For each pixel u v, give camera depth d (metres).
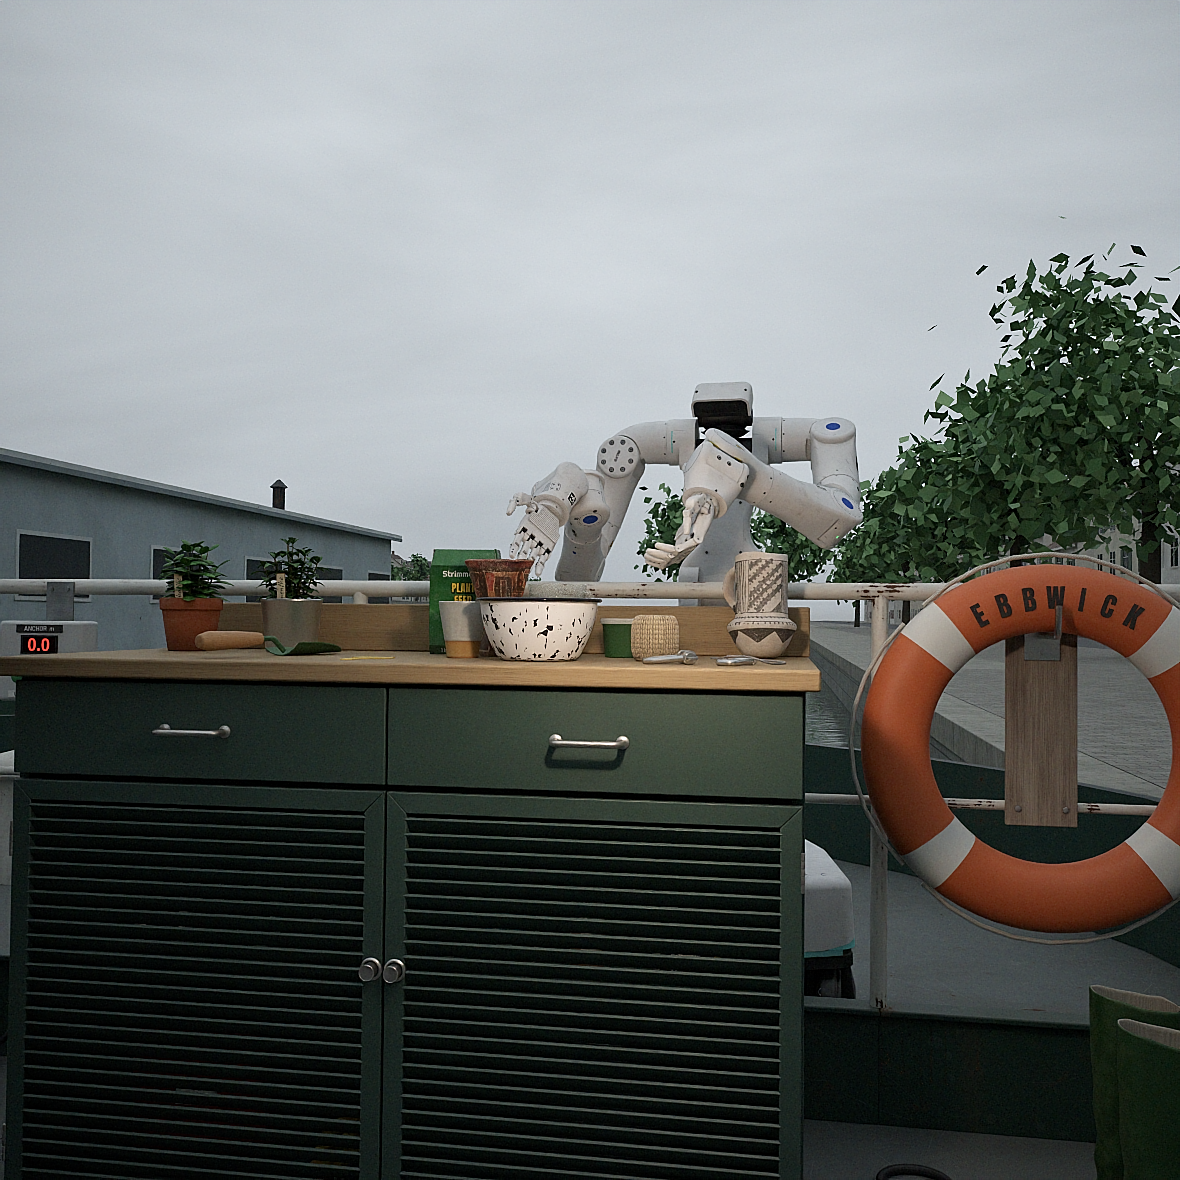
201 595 1.997
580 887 1.560
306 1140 1.623
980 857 1.868
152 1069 1.667
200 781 1.695
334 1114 1.621
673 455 2.424
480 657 1.832
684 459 2.412
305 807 1.626
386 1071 1.598
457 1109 1.593
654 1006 1.540
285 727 1.633
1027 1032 1.957
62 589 2.254
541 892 1.573
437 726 1.597
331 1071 2.109
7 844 3.693
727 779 1.530
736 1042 1.519
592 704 1.562
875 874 1.997
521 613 1.653
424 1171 1.777
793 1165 1.505
